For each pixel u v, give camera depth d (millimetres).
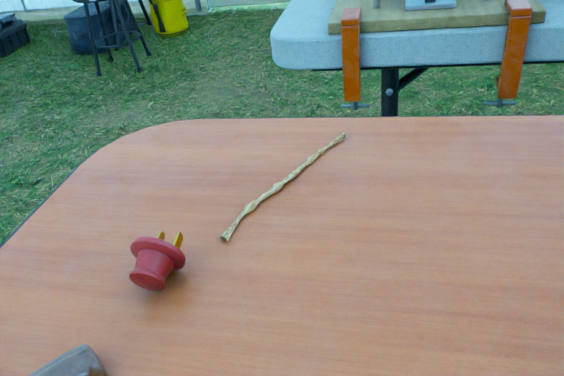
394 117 419
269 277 282
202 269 294
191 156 408
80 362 230
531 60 576
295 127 426
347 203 329
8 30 3308
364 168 361
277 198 344
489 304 247
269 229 317
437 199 321
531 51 569
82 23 2989
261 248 303
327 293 266
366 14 615
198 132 442
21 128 2324
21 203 1777
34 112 2463
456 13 575
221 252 305
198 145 422
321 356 234
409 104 2025
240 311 264
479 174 337
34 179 1909
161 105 2338
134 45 3182
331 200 334
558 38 555
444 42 585
